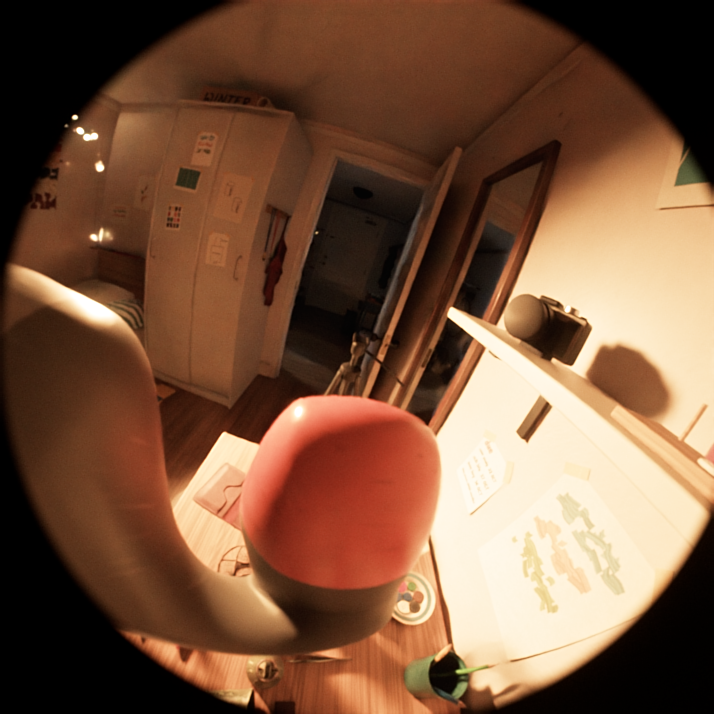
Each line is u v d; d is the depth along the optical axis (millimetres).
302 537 87
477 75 628
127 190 1469
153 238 1149
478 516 433
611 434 118
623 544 165
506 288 577
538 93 522
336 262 4687
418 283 1546
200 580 75
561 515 265
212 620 62
